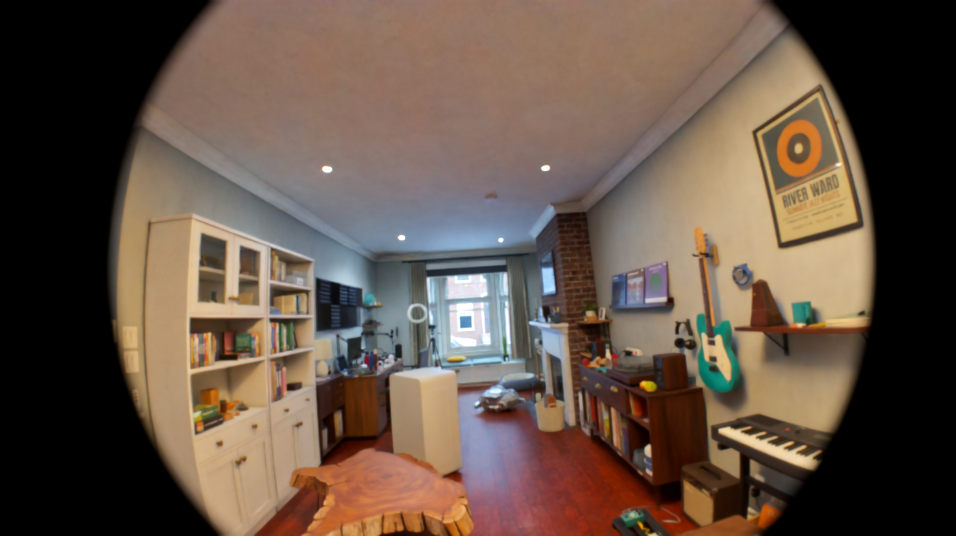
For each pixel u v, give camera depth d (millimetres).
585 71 1739
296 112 1868
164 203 1745
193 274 1630
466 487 2517
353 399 3720
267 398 2213
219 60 1356
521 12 1336
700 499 1688
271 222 2994
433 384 2747
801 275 1345
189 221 1631
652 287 2625
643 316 2862
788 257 1414
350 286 4962
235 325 2266
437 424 2704
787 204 1389
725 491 1566
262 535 1787
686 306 2249
